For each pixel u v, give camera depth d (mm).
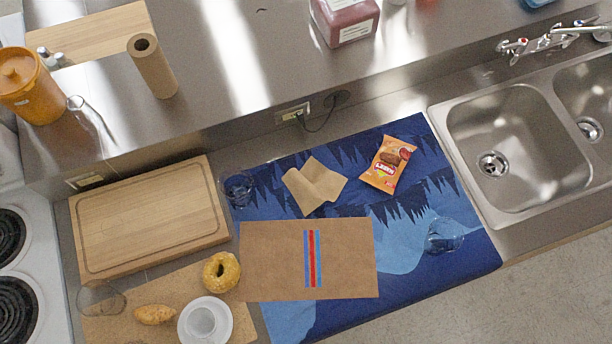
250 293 1281
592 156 1446
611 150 1665
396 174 1381
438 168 1432
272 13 1494
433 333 2106
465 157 1657
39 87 1219
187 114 1345
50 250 1336
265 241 1342
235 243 1342
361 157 1449
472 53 1506
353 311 1261
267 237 1346
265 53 1431
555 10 1494
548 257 2243
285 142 1472
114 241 1302
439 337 2099
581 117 1720
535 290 2181
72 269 1314
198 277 1299
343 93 1429
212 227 1317
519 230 1353
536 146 1641
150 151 1334
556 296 2169
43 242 1346
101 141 1312
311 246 1335
